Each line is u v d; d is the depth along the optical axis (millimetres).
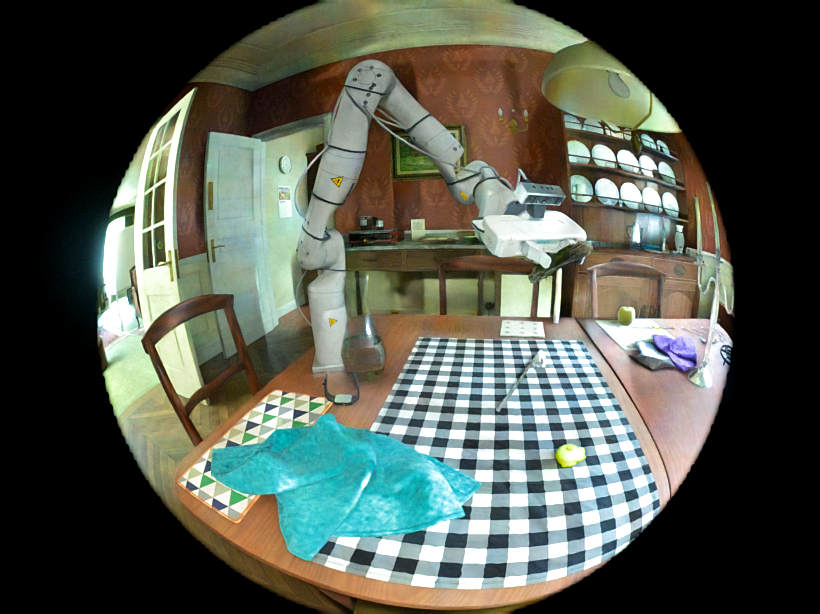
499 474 432
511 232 456
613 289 2097
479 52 2169
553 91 576
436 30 2025
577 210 2413
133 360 2373
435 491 385
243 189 2707
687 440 359
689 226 1946
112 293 3184
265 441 453
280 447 474
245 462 404
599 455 427
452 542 314
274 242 3678
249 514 331
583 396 611
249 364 1015
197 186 2276
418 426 571
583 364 752
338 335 789
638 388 598
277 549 278
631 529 233
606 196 2286
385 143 2618
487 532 324
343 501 367
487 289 2805
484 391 678
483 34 2019
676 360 660
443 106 2421
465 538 318
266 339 3104
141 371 2169
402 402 653
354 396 665
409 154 2590
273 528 316
